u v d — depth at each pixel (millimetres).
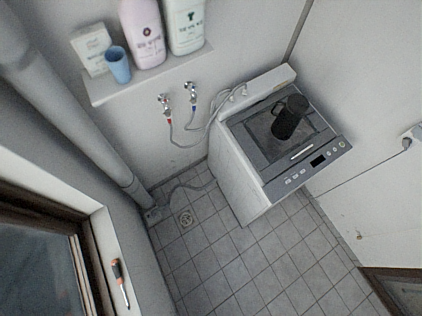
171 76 1075
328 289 1777
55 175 722
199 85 1251
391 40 978
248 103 1339
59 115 711
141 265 1265
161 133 1419
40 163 662
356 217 1614
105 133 1129
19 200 670
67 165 855
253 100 1345
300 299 1744
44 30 646
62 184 763
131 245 1244
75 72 795
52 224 815
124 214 1400
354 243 1750
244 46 1205
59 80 674
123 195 1622
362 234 1629
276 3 1086
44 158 700
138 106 1110
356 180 1475
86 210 1011
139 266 1216
